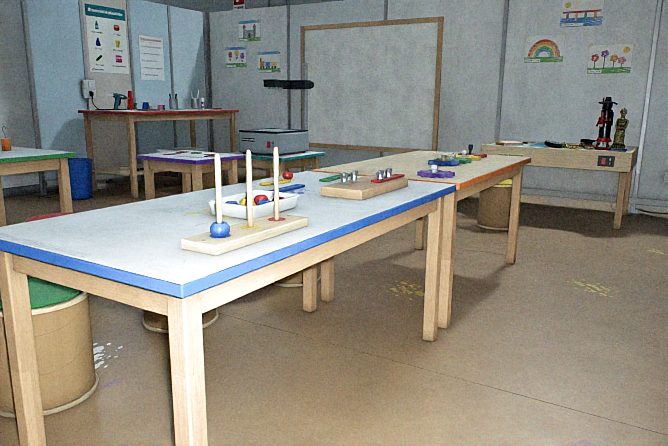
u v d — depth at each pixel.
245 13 5.838
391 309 2.280
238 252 1.034
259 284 1.088
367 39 4.877
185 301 0.905
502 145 4.095
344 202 1.544
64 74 4.782
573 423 1.488
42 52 4.596
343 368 1.777
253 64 5.904
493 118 4.708
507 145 4.089
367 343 1.961
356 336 2.017
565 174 4.493
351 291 2.488
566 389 1.663
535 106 4.517
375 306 2.311
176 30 5.763
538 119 4.523
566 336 2.038
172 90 5.808
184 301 0.903
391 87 4.842
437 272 1.926
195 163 3.077
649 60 4.053
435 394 1.627
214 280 0.915
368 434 1.429
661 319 2.208
